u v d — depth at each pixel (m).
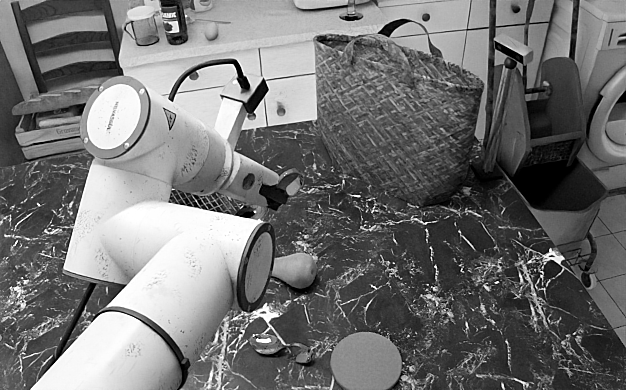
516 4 1.838
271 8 1.694
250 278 0.433
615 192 2.231
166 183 0.484
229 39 1.526
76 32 1.911
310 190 1.246
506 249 1.081
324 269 1.061
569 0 1.800
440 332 0.937
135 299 0.355
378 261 1.071
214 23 1.497
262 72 1.610
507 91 1.110
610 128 1.955
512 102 1.645
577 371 0.860
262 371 0.892
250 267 0.429
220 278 0.405
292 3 1.720
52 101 1.810
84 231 0.451
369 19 1.598
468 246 1.092
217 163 0.558
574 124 1.675
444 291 1.006
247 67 1.588
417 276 1.037
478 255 1.072
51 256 1.112
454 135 1.034
